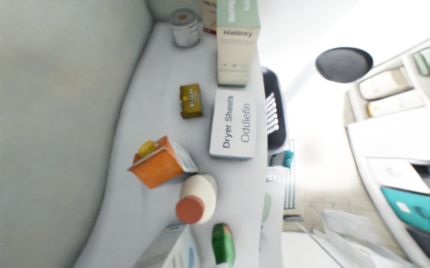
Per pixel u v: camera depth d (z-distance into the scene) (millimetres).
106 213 361
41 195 259
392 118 1427
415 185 1363
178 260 211
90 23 319
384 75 1722
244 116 338
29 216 255
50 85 255
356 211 1549
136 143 419
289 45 651
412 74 1533
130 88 478
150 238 340
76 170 299
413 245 1403
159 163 189
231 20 237
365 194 1598
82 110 302
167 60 504
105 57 352
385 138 1452
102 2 351
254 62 486
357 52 1068
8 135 225
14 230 249
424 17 1388
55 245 295
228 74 394
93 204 346
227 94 355
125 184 385
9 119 225
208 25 503
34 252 274
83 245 342
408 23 1403
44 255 287
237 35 253
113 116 417
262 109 433
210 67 483
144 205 367
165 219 356
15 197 239
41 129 247
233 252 246
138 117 442
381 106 1696
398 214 1448
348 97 1991
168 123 432
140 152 187
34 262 279
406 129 1365
